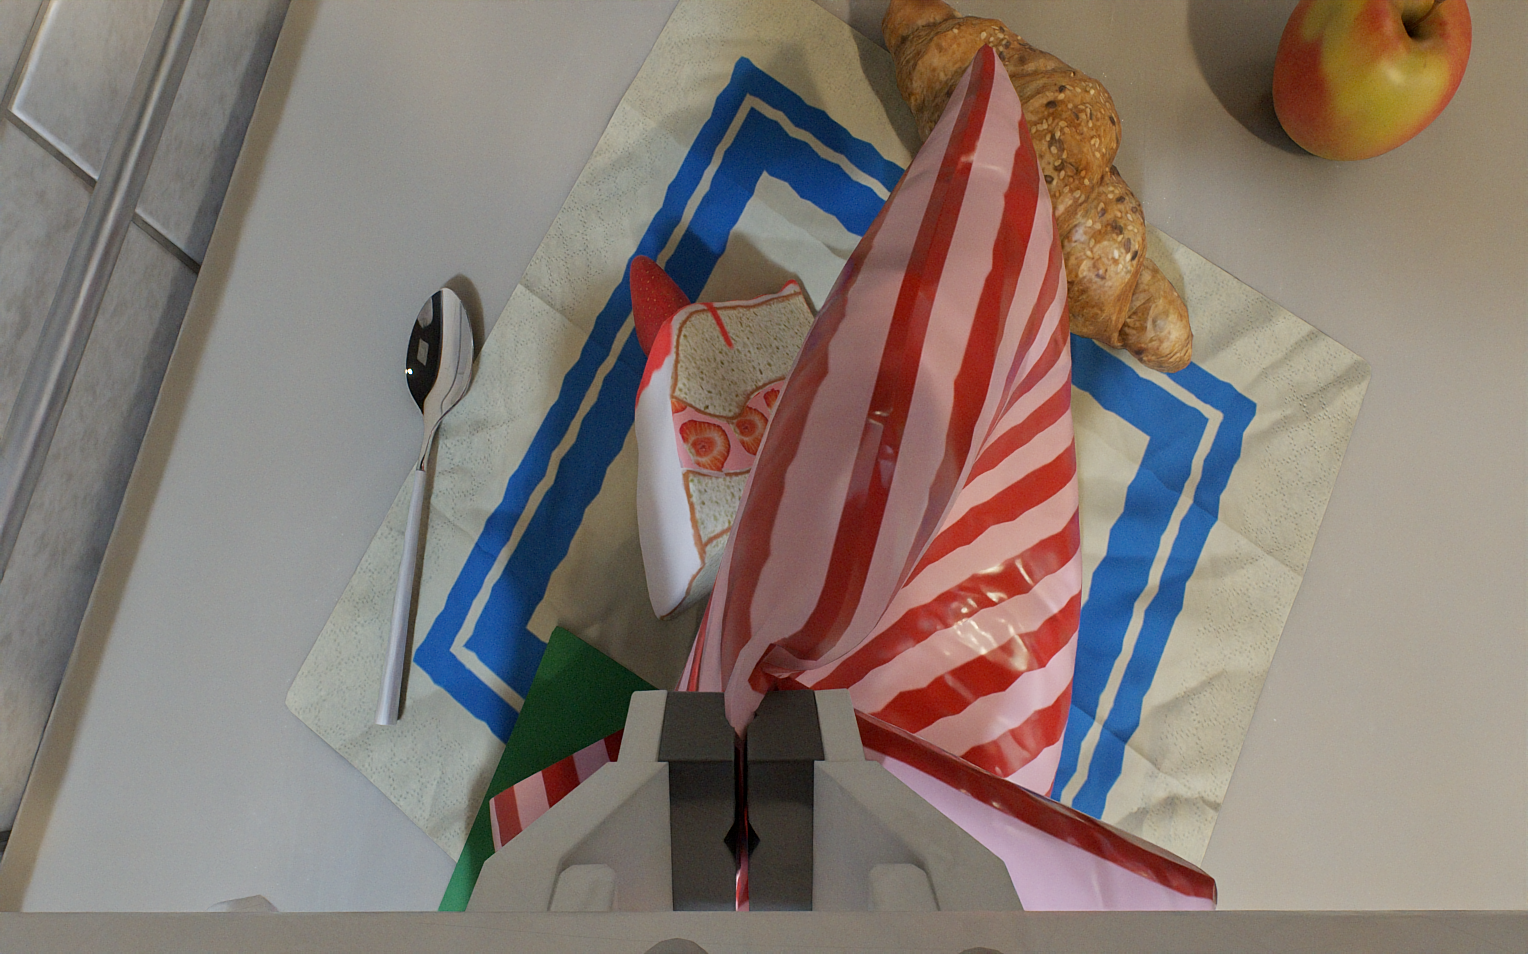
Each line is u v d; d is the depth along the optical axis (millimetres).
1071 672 275
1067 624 271
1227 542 301
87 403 314
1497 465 306
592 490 310
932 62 307
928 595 258
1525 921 59
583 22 351
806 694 106
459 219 334
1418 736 288
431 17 353
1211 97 339
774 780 94
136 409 338
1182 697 291
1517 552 300
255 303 328
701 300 324
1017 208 202
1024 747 263
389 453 315
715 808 95
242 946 58
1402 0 286
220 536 310
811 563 122
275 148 342
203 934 60
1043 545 264
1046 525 263
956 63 304
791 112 340
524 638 299
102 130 300
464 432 315
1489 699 290
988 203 195
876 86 341
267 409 319
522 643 299
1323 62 294
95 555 331
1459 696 291
